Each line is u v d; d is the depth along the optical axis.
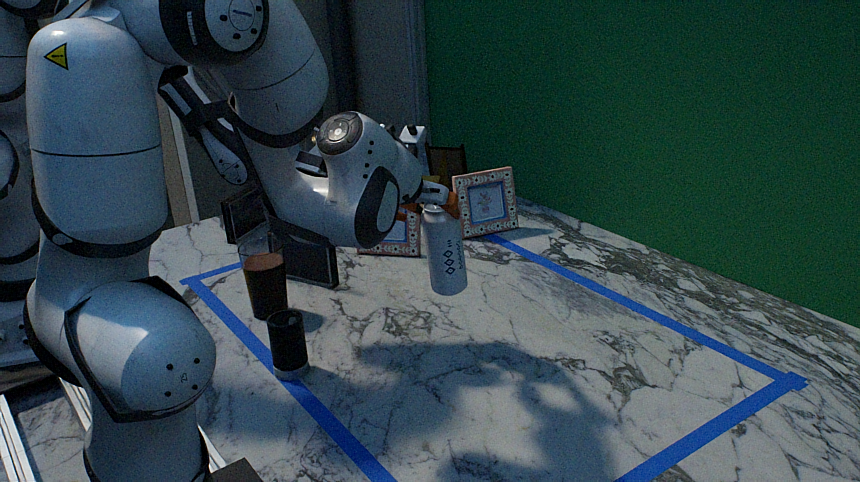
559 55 1.810
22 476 1.135
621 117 1.707
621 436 1.166
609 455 1.130
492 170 1.834
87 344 0.722
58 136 0.680
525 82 1.931
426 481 1.101
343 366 1.376
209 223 2.027
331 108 2.901
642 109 1.653
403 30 2.447
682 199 1.633
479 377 1.321
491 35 1.989
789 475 1.081
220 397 1.316
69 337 0.732
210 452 1.142
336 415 1.249
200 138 1.242
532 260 1.717
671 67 1.566
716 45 1.472
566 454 1.136
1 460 1.211
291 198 1.056
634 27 1.614
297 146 1.366
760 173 1.470
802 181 1.408
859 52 1.273
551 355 1.370
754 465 1.100
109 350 0.704
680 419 1.196
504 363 1.355
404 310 1.545
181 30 0.684
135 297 0.744
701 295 1.536
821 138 1.359
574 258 1.714
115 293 0.754
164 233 1.983
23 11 1.157
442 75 2.213
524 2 1.858
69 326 0.749
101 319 0.727
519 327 1.461
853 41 1.275
